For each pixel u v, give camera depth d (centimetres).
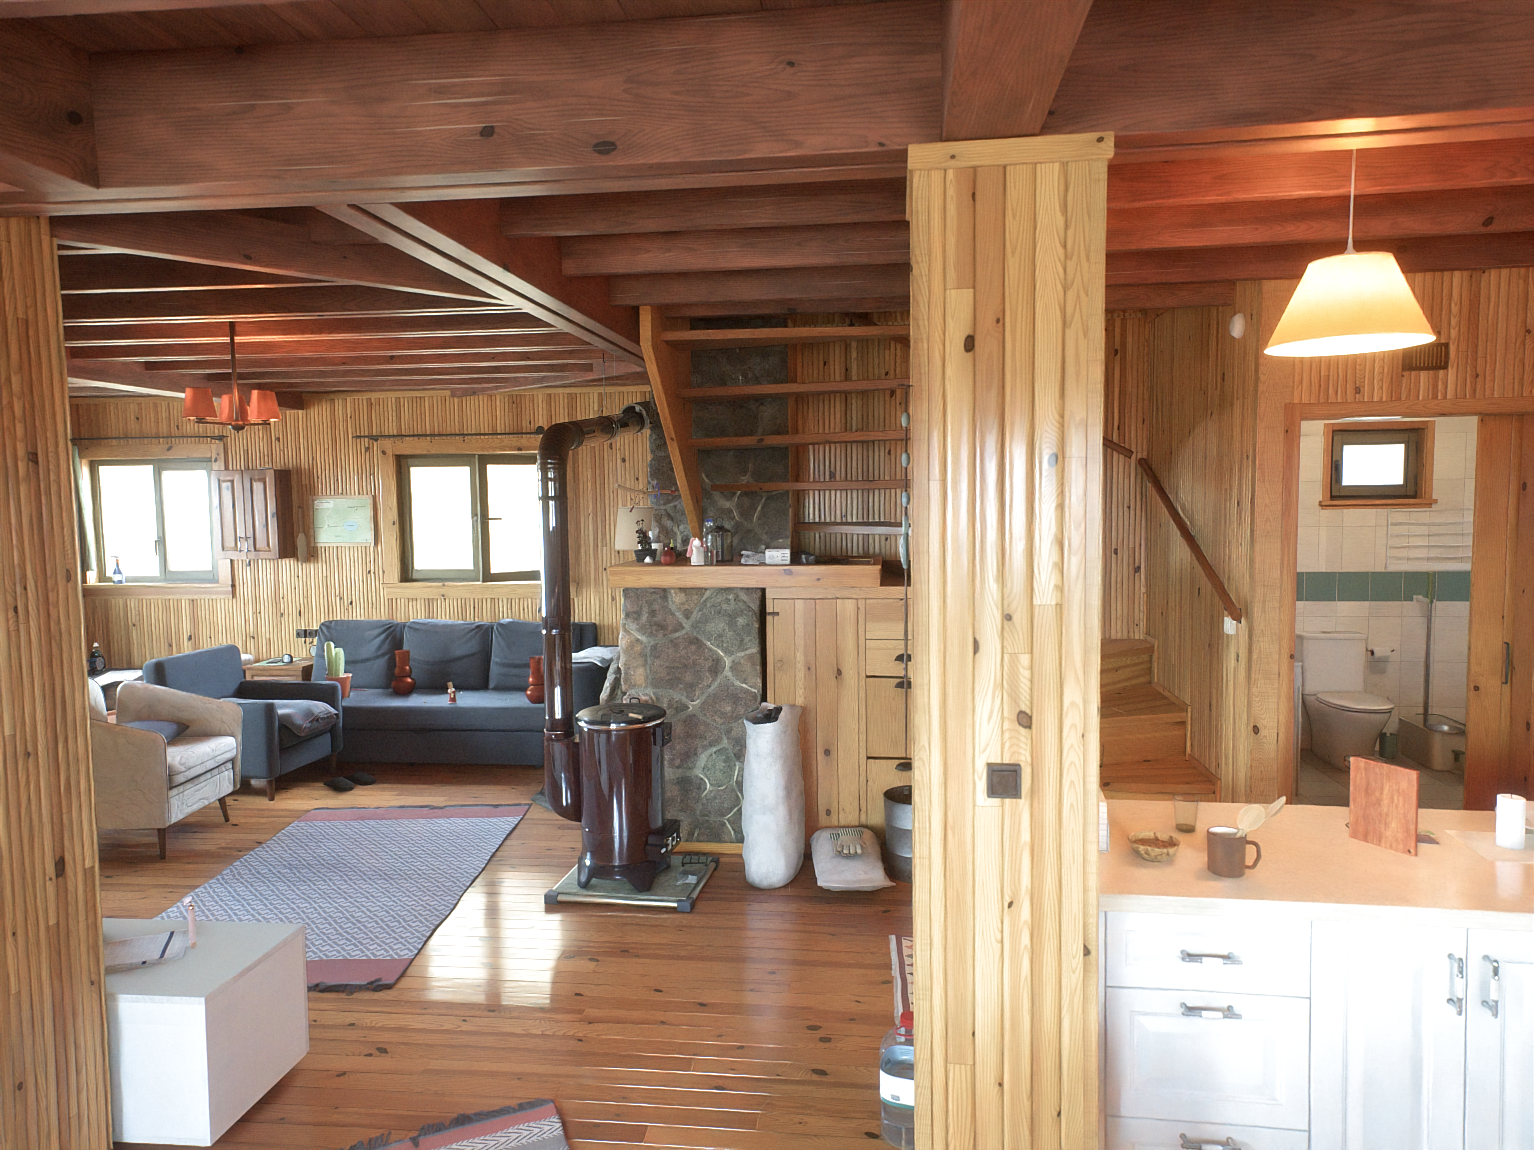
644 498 721.7
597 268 342.2
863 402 579.0
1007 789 196.6
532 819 549.7
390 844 513.2
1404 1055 213.5
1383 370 384.9
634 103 201.1
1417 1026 213.0
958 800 200.7
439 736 652.6
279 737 592.3
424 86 206.1
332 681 648.0
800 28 196.1
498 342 512.1
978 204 191.6
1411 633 664.1
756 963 378.0
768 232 334.2
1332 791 583.1
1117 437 563.1
